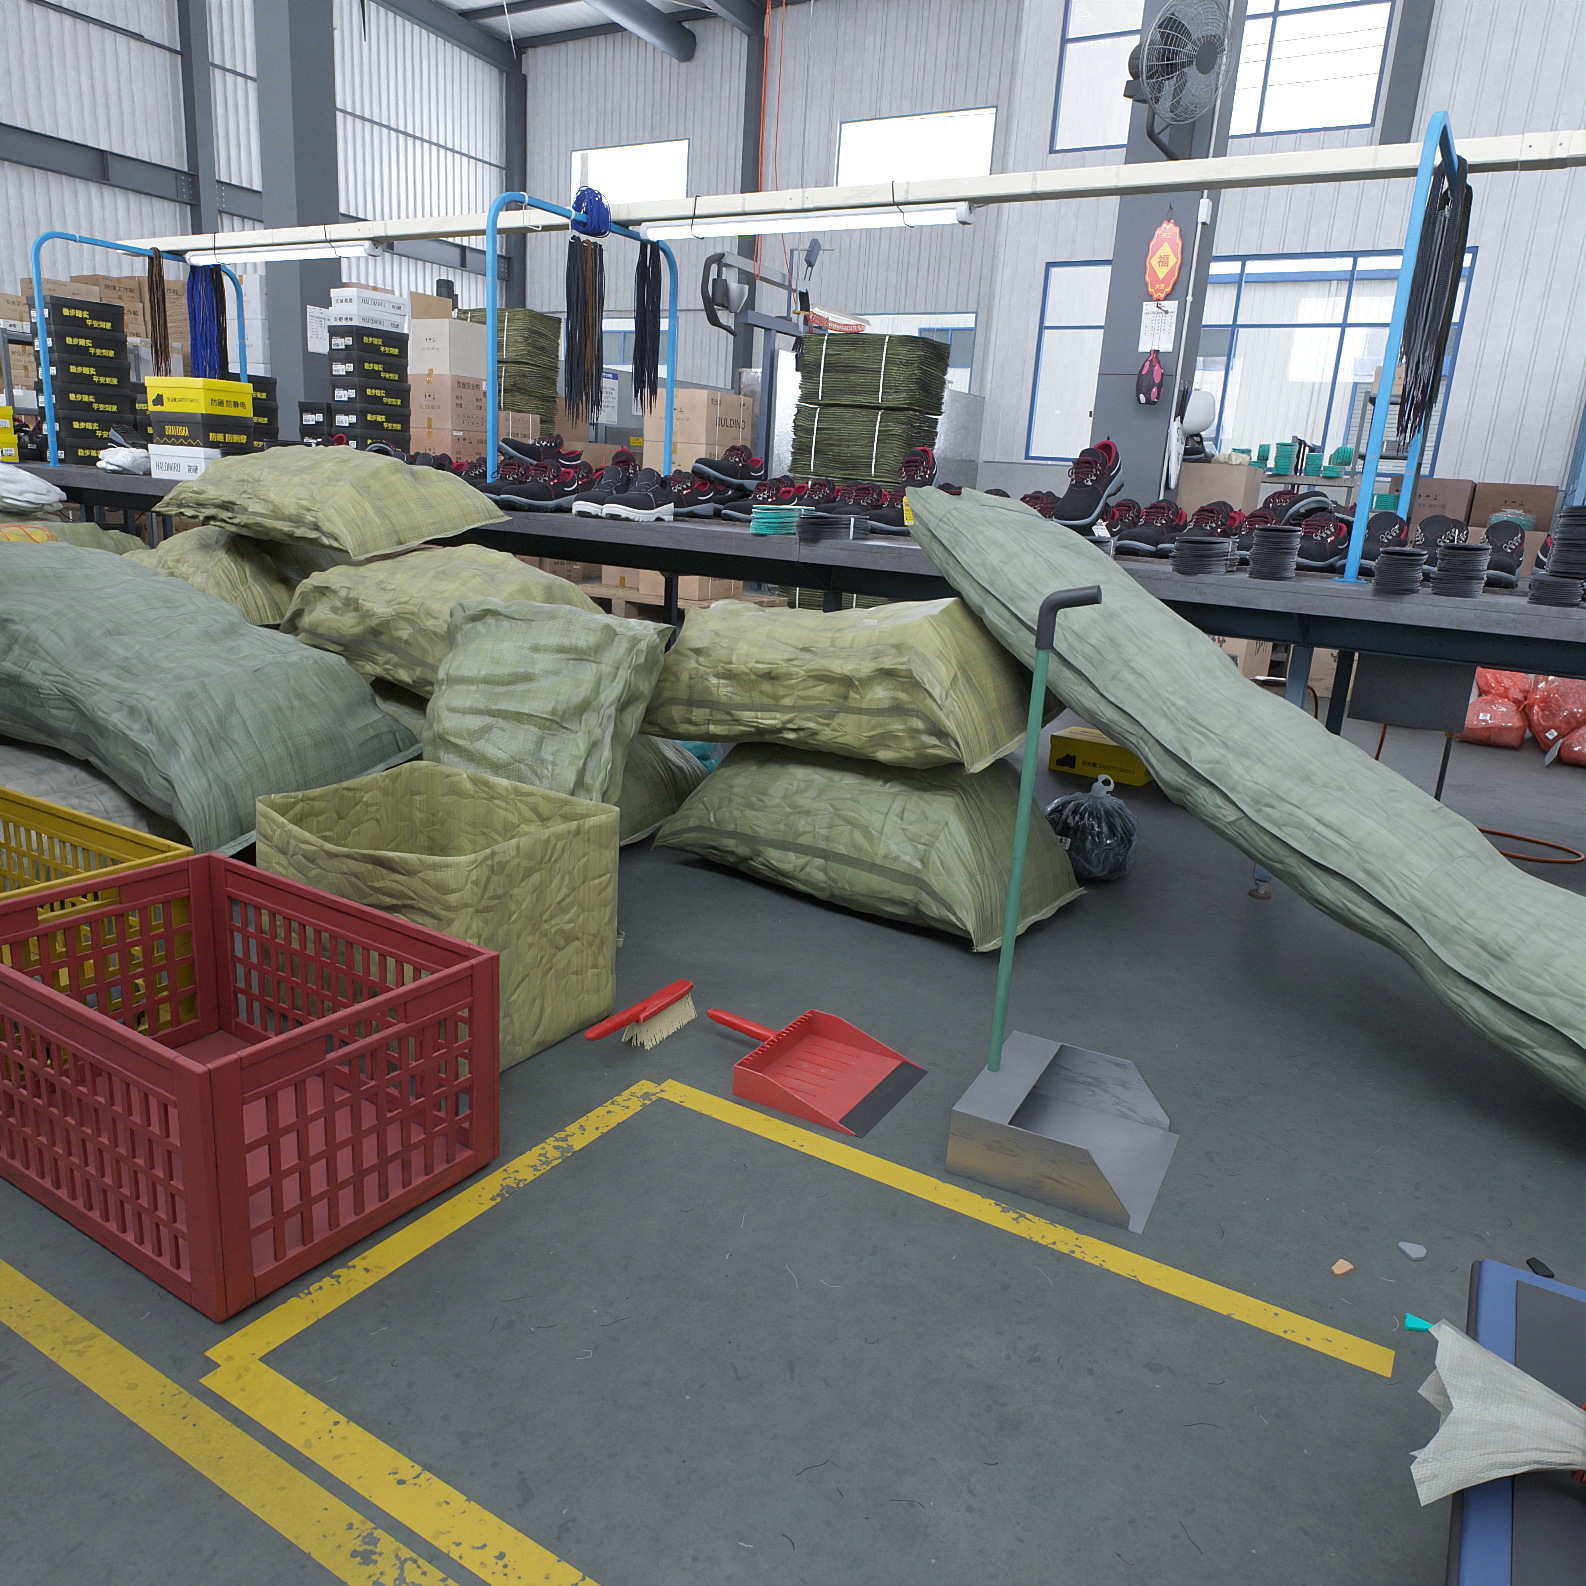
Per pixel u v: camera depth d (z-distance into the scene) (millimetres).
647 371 4374
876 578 3247
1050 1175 1542
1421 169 2397
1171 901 2771
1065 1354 1284
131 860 1866
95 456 5503
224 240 5141
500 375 9283
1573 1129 1836
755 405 10875
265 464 3144
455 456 8275
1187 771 2014
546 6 22084
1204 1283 1415
